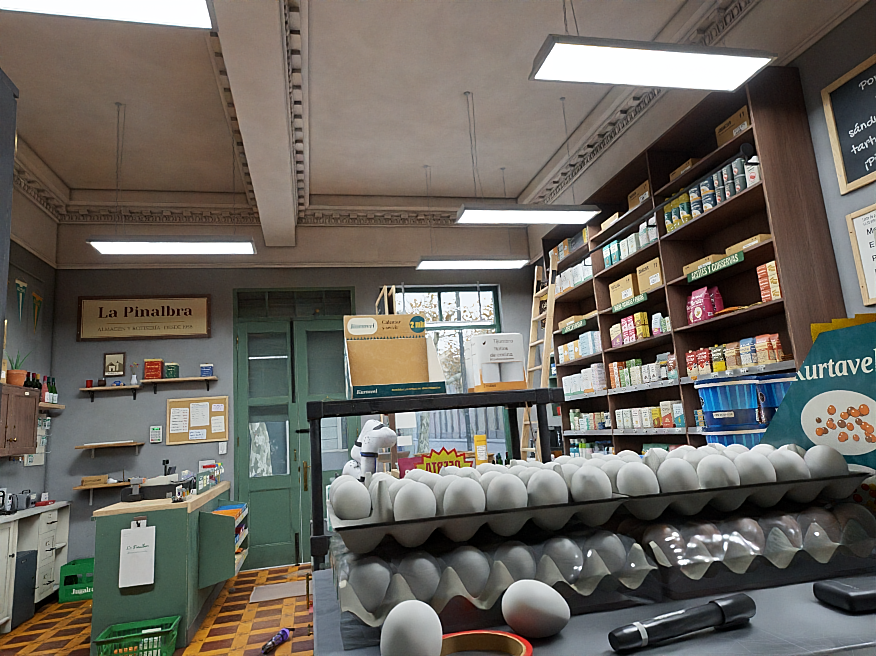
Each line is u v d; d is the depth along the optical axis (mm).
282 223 6219
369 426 2548
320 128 5524
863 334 693
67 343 6272
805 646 432
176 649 3994
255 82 3762
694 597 558
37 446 5813
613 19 4324
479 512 569
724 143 3584
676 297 4181
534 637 473
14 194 5549
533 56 4680
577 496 619
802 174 3343
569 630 493
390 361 2404
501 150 6228
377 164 6340
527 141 6073
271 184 5259
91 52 4285
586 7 4177
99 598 3974
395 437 2527
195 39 4215
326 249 7072
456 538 575
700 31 4186
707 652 431
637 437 5010
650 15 4314
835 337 728
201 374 6352
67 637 4473
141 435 6254
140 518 4097
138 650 3706
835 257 3281
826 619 482
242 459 6421
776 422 822
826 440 746
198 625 4403
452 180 6888
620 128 5331
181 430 6333
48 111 4974
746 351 3480
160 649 3953
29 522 5305
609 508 605
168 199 6617
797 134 3391
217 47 3995
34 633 4652
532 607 468
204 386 6480
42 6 2163
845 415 719
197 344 6548
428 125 5609
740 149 3297
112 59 4373
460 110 5387
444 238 7430
